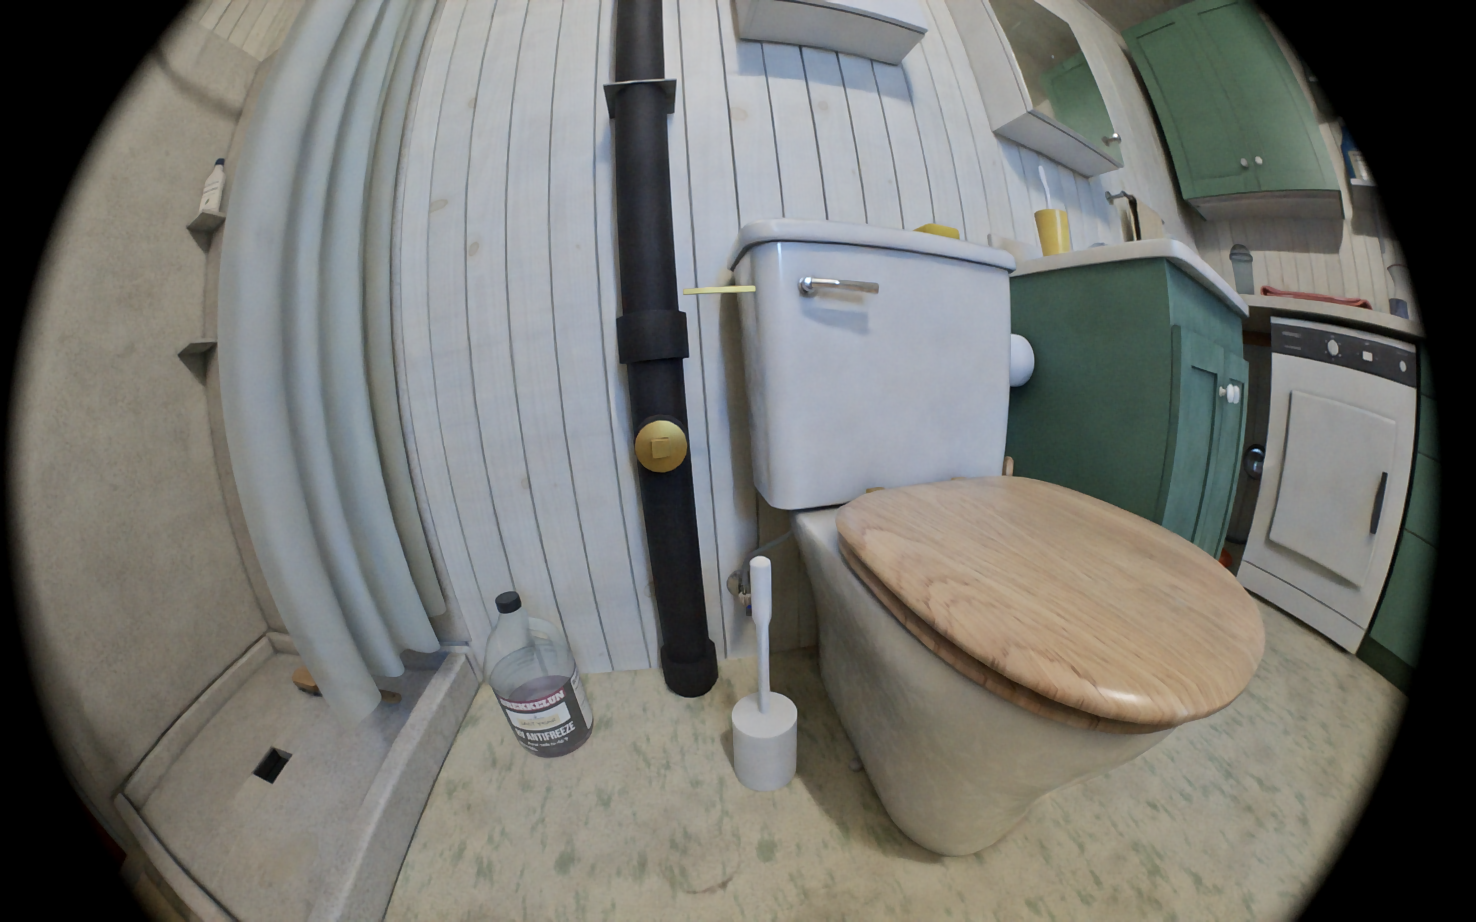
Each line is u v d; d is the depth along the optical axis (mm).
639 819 476
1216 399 361
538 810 474
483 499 692
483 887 321
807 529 524
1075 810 332
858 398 530
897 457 563
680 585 672
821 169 614
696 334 671
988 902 261
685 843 437
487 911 285
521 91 485
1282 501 393
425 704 556
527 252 590
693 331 669
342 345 445
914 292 497
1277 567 407
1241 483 773
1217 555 497
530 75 475
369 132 323
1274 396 402
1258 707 238
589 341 649
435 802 444
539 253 594
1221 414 374
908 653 292
